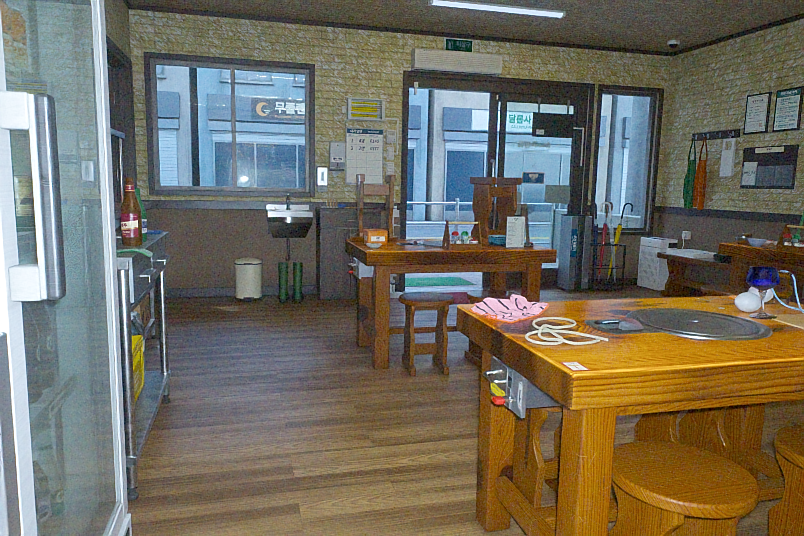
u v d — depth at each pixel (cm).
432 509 203.4
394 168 590.9
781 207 522.1
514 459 204.5
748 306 187.4
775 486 188.2
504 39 598.9
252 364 359.0
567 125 632.8
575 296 603.5
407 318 353.1
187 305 522.2
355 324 465.2
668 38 589.5
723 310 191.9
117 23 466.5
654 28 553.6
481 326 172.2
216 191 549.3
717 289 400.1
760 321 177.0
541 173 632.8
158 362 359.2
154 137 535.3
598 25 547.0
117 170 513.4
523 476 198.8
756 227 547.8
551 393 133.2
